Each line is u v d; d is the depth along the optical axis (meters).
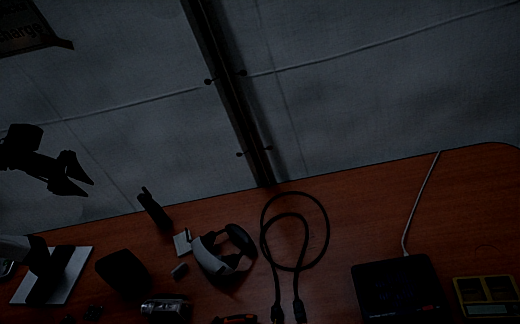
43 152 1.362
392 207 1.269
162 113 1.261
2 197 1.510
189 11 1.042
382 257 1.173
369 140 1.359
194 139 1.338
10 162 1.158
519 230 1.131
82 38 1.087
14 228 1.637
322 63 1.151
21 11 1.030
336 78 1.185
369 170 1.382
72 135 1.314
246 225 1.366
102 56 1.123
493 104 1.273
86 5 1.029
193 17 1.053
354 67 1.164
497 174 1.254
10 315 1.387
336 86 1.204
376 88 1.217
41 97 1.214
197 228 1.413
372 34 1.100
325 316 1.108
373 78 1.193
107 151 1.364
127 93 1.207
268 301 1.176
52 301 1.366
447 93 1.239
